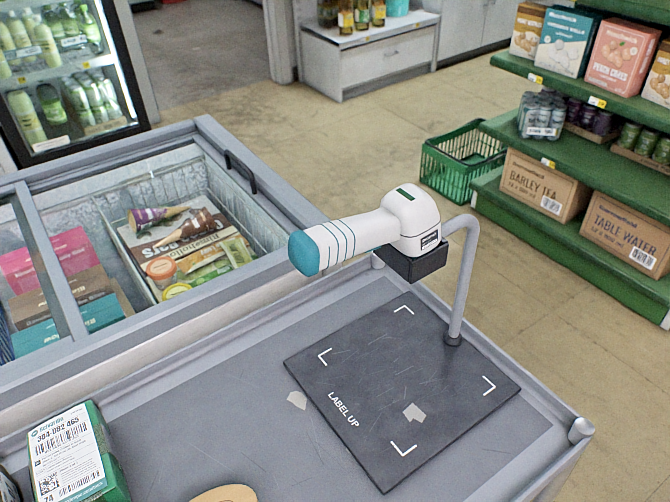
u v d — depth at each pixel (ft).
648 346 5.935
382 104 10.979
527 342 6.028
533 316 6.330
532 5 6.000
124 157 4.179
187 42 14.321
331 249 1.531
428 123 10.262
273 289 3.157
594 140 6.533
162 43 14.315
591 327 6.172
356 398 2.307
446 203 8.180
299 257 1.532
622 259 6.232
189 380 2.442
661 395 5.444
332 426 2.209
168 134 4.346
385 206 1.711
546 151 6.413
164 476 2.091
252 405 2.330
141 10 16.640
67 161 3.992
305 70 11.718
